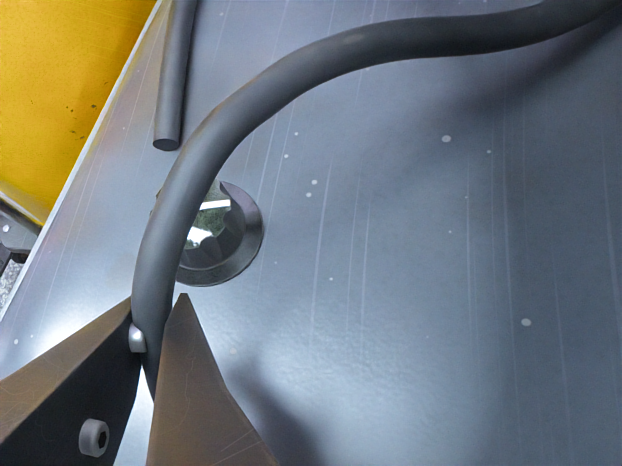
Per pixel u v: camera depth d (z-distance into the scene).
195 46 0.174
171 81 0.166
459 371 0.120
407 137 0.138
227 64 0.167
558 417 0.111
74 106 0.404
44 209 0.568
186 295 0.110
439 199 0.131
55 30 0.342
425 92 0.139
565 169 0.122
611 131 0.120
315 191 0.145
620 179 0.117
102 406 0.098
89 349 0.094
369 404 0.126
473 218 0.127
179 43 0.168
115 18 0.357
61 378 0.086
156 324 0.104
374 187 0.139
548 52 0.129
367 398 0.127
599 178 0.118
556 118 0.125
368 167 0.141
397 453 0.122
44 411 0.081
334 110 0.148
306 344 0.136
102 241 0.172
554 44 0.129
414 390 0.123
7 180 0.507
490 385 0.117
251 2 0.169
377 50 0.103
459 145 0.132
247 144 0.158
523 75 0.130
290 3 0.163
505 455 0.113
